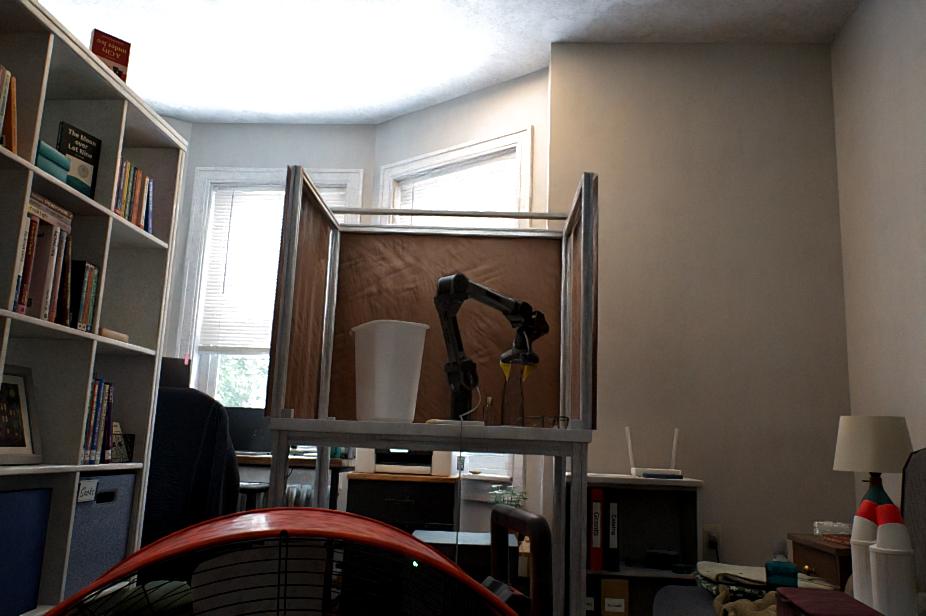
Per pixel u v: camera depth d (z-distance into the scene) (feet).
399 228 9.291
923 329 8.264
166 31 11.393
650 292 10.471
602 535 8.951
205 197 14.309
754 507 9.848
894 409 8.847
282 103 13.681
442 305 7.101
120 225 7.070
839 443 8.074
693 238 10.573
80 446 6.399
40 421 6.458
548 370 9.002
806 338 10.209
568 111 11.054
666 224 10.637
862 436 7.826
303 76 12.634
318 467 8.692
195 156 14.539
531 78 12.172
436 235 9.377
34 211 5.766
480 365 9.051
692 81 11.011
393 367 7.512
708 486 9.936
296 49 11.769
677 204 10.680
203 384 14.033
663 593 6.639
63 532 6.266
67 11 10.956
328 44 11.583
